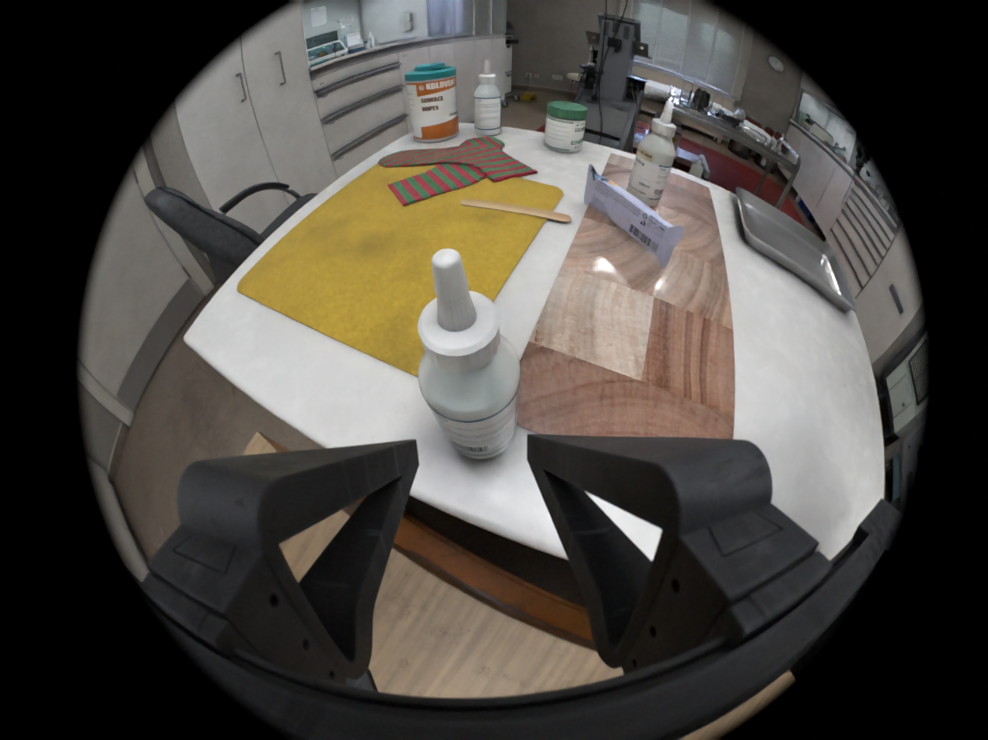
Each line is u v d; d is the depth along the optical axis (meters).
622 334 0.291
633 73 2.756
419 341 0.282
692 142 2.830
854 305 0.315
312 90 1.001
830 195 1.650
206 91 0.462
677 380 0.267
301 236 0.372
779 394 0.261
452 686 0.203
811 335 0.305
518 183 0.427
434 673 0.210
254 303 0.314
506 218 0.378
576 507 0.079
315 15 0.860
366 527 0.071
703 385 0.264
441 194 0.410
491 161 0.459
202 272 1.343
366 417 0.247
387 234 0.363
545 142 0.509
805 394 0.260
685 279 0.335
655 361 0.276
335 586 0.054
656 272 0.338
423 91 0.430
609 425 0.246
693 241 0.377
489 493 0.220
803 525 0.190
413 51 1.396
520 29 2.766
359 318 0.295
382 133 1.644
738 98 2.354
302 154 1.199
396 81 1.465
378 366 0.272
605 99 1.460
